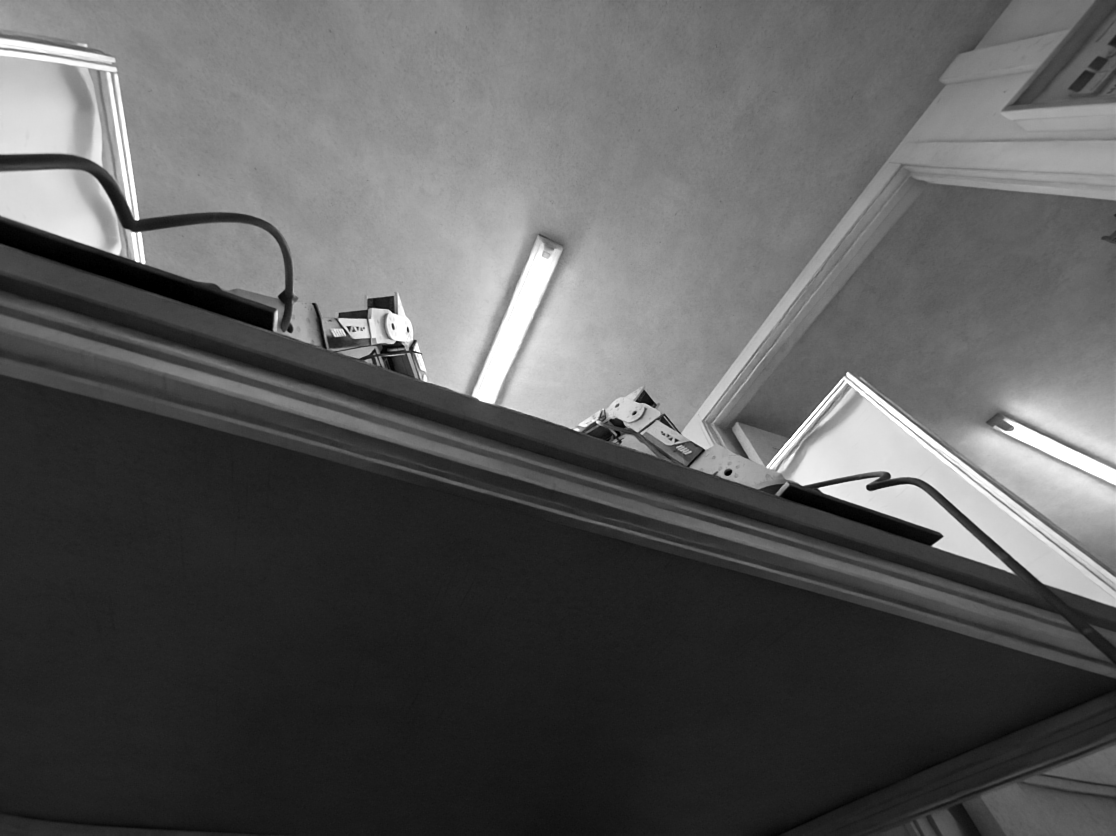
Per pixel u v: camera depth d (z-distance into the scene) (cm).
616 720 53.0
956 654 45.3
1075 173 86.5
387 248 143.9
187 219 29.7
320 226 139.8
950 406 182.8
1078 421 188.1
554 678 47.1
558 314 157.7
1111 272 153.4
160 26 113.8
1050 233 145.8
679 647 44.0
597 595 38.9
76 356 22.0
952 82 120.3
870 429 92.1
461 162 130.7
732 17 114.1
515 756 58.4
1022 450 196.5
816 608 40.7
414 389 28.4
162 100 121.9
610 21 113.9
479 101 122.6
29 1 111.1
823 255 141.8
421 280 150.0
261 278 148.5
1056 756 51.5
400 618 40.4
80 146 69.2
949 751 58.5
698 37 116.1
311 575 36.7
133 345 23.8
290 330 44.7
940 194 138.3
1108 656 25.9
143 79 119.5
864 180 135.5
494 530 34.0
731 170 133.2
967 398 180.8
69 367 23.1
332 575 36.8
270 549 34.8
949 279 153.2
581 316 158.3
